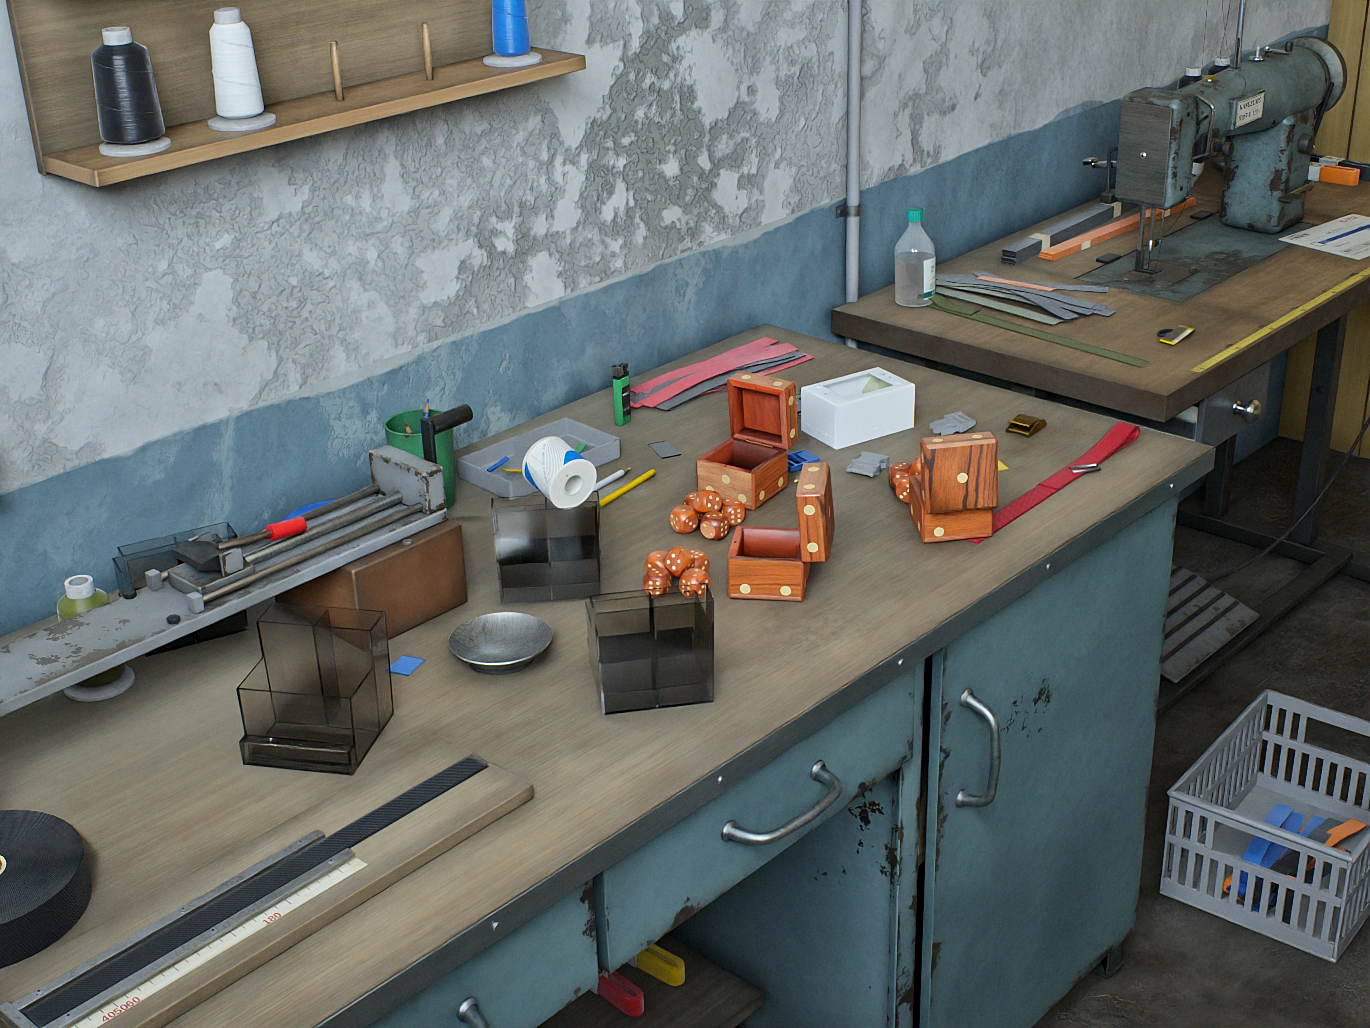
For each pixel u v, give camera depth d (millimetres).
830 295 2659
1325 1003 2370
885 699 1756
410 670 1692
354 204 1966
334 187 1940
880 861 1981
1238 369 2443
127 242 1773
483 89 1913
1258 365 2489
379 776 1508
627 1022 2160
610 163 2241
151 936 1324
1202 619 3132
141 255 1789
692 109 2324
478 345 2161
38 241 1703
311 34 1847
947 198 2815
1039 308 2623
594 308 2293
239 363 1912
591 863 1440
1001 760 1978
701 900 1615
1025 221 3006
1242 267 2765
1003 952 2121
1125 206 3045
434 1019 1387
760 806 1644
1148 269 2717
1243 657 3179
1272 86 2750
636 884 1534
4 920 1311
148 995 1266
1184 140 2599
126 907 1382
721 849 1616
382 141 1970
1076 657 2045
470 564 1890
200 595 1589
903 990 1997
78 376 1774
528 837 1448
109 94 1632
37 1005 1259
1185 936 2501
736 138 2404
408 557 1735
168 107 1749
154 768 1556
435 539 1755
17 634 1782
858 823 1984
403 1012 1358
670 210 2347
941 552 1882
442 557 1769
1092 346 2471
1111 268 2780
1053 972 2247
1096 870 2258
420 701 1643
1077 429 2165
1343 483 3818
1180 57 3241
